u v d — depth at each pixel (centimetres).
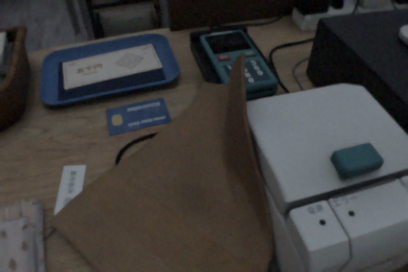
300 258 23.4
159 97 49.3
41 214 35.1
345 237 22.1
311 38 59.0
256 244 29.4
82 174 39.8
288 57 56.0
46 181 39.2
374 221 22.8
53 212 36.3
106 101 48.8
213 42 52.2
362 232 22.3
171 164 39.1
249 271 28.8
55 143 43.3
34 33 240.0
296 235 23.1
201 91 47.2
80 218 33.8
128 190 35.9
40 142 43.5
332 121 28.5
